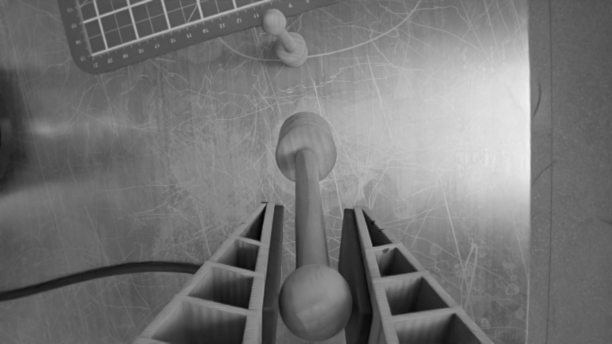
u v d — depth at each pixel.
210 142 0.332
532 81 1.175
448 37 0.314
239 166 0.333
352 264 0.078
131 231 0.344
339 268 0.098
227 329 0.062
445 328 0.065
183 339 0.065
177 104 0.330
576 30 1.152
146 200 0.340
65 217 0.346
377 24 0.315
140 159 0.337
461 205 0.327
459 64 0.315
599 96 1.169
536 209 1.215
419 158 0.325
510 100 0.316
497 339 0.338
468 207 0.327
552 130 1.187
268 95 0.326
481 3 0.309
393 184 0.328
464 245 0.331
